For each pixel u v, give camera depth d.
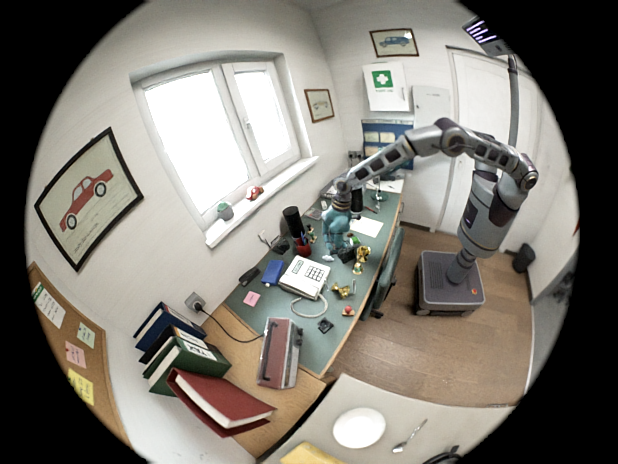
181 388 0.286
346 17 0.591
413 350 0.892
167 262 0.583
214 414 0.208
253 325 0.722
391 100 0.990
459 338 0.764
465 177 1.092
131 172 0.379
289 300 0.795
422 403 0.205
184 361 0.365
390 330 1.097
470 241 0.637
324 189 1.468
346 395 0.312
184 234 0.638
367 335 1.132
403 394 0.649
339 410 0.277
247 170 0.967
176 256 0.618
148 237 0.495
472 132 0.266
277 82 0.875
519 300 0.558
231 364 0.567
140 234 0.462
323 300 0.744
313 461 0.120
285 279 0.809
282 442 0.368
